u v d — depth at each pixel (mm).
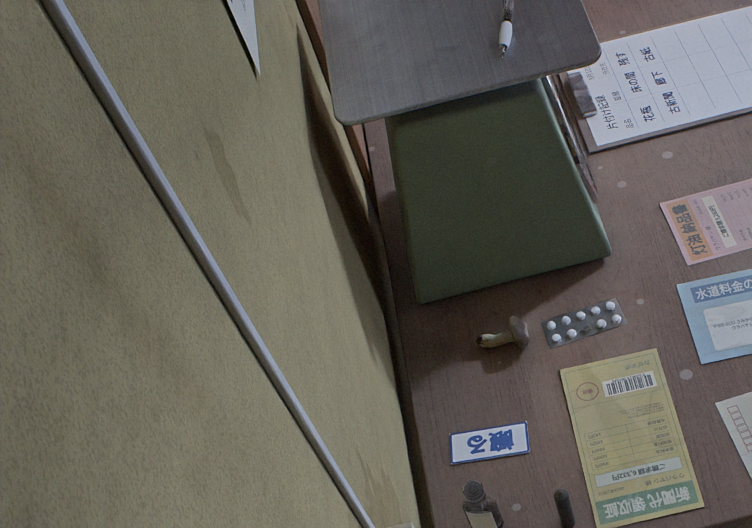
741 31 1329
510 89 939
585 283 1135
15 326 285
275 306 623
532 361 1087
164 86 496
